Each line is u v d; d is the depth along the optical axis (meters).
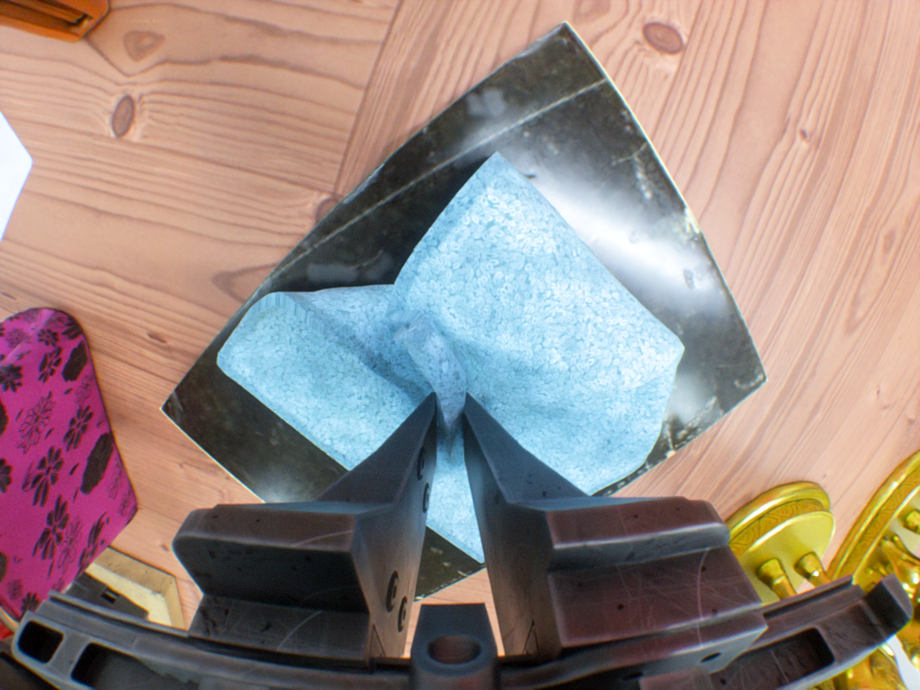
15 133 0.097
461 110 0.105
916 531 0.165
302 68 0.101
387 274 0.123
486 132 0.107
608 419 0.132
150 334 0.133
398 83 0.105
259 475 0.153
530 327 0.104
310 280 0.123
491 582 0.089
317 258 0.121
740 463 0.164
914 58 0.089
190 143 0.108
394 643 0.070
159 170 0.110
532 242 0.097
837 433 0.162
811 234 0.122
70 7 0.073
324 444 0.142
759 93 0.103
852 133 0.106
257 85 0.102
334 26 0.097
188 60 0.097
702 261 0.123
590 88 0.102
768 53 0.097
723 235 0.123
